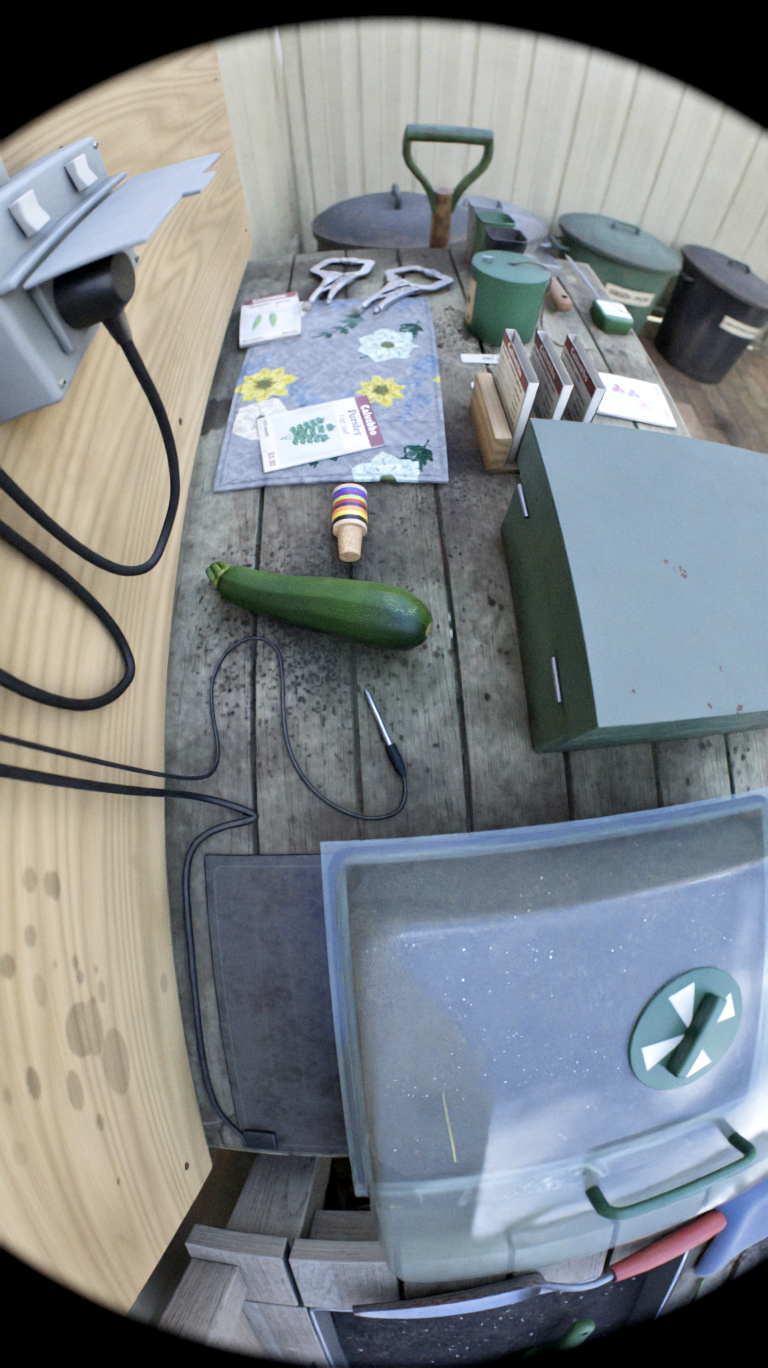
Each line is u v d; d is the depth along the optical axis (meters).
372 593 0.371
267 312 0.523
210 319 0.430
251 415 0.478
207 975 0.347
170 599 0.387
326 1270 0.189
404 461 0.458
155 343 0.310
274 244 1.009
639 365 0.521
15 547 0.181
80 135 0.110
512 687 0.408
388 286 0.534
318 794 0.383
